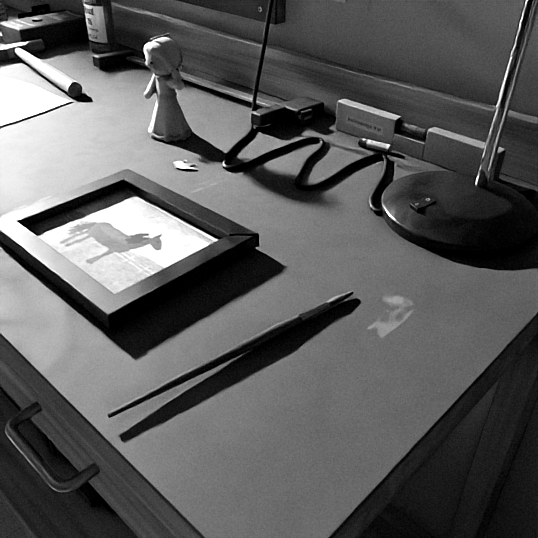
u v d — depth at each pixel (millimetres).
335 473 365
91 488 1144
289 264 547
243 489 355
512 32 666
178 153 740
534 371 725
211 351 452
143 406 407
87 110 855
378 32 784
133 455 374
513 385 756
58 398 425
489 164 596
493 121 575
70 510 1139
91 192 617
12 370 571
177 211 596
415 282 527
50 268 506
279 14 868
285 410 405
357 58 823
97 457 487
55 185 667
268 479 361
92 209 610
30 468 1214
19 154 732
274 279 528
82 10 1180
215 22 988
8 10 1355
